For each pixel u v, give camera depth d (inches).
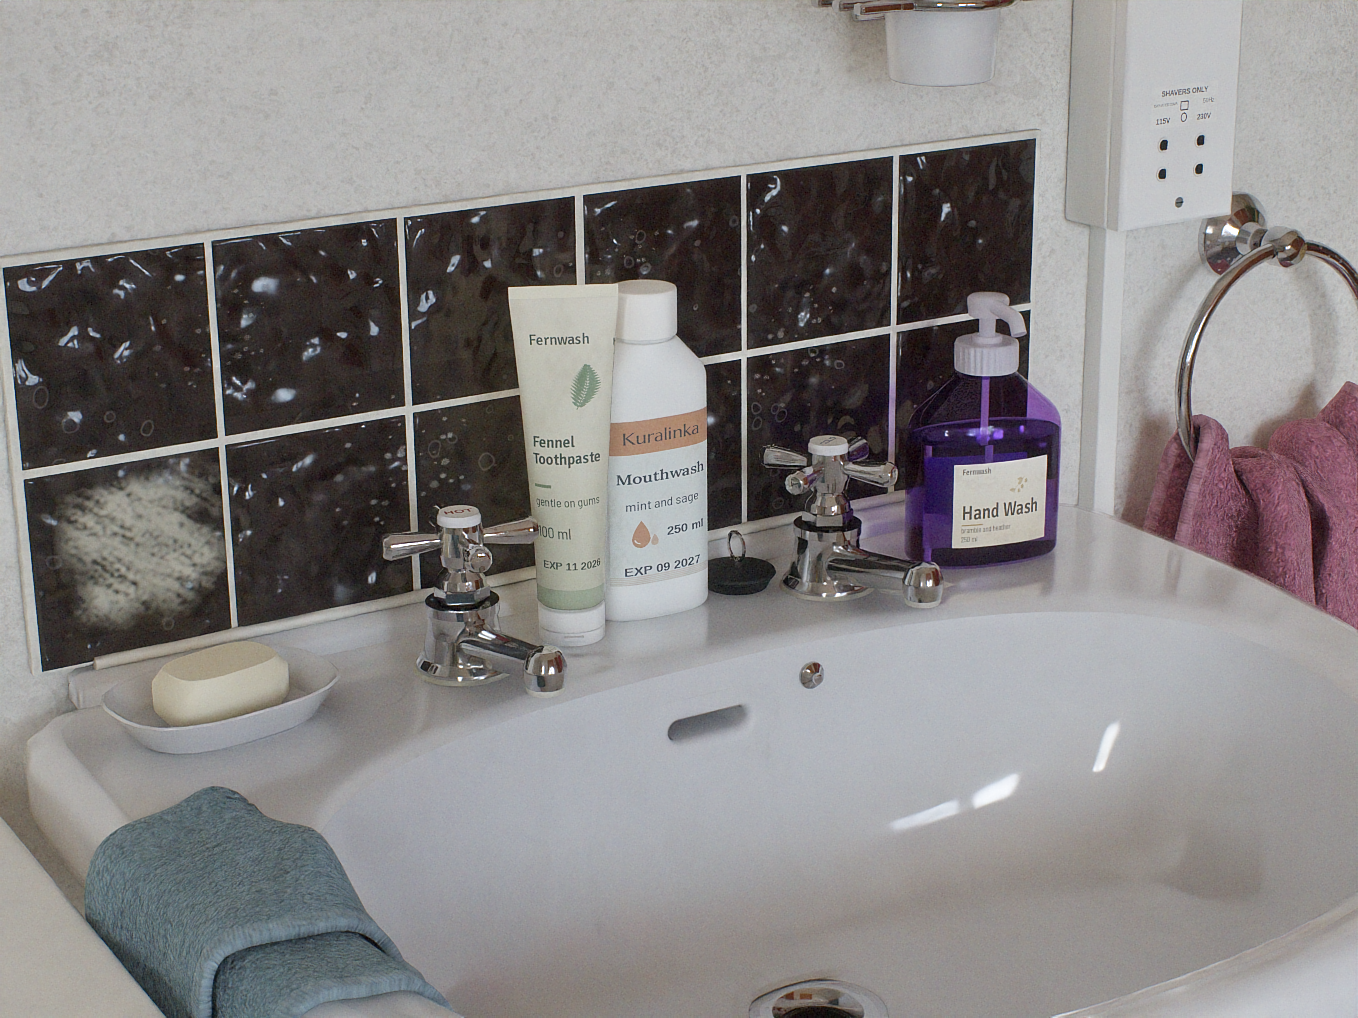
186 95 45.85
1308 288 62.35
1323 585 59.83
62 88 44.61
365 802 44.28
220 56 45.99
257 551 48.70
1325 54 60.55
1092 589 52.95
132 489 46.94
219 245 46.61
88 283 45.48
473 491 50.91
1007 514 53.93
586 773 48.43
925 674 51.95
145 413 46.72
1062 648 52.41
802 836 51.22
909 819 52.14
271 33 46.39
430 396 49.80
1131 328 59.59
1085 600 52.46
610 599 51.16
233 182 46.77
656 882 49.52
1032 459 53.79
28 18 43.97
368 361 48.86
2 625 46.68
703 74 51.51
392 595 50.53
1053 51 56.14
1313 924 40.42
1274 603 52.33
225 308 47.00
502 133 49.44
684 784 49.79
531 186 50.10
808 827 51.29
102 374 46.08
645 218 51.30
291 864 40.26
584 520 49.35
